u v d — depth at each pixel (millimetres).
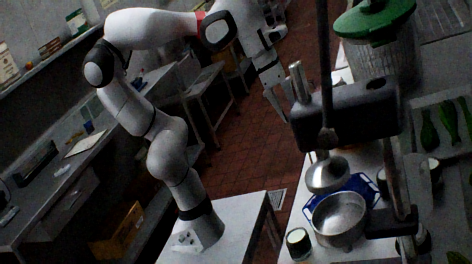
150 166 1257
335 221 701
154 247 3098
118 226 2794
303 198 1157
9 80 2503
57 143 3010
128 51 1286
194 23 1208
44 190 2271
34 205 2137
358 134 580
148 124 1317
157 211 3073
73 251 2987
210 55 5566
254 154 3632
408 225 619
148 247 3134
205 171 3782
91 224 3209
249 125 4189
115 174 3571
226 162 3744
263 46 1065
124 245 2781
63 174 2351
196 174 1389
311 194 1155
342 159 661
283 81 1107
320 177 643
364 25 1311
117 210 3009
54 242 2841
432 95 1231
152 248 3098
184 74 4010
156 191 3336
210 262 1343
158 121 1344
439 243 795
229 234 1426
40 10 3063
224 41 1078
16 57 2794
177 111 4628
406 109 1231
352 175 1051
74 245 3008
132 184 3313
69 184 2262
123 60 1239
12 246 1842
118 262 2711
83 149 2570
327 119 556
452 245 772
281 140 3621
